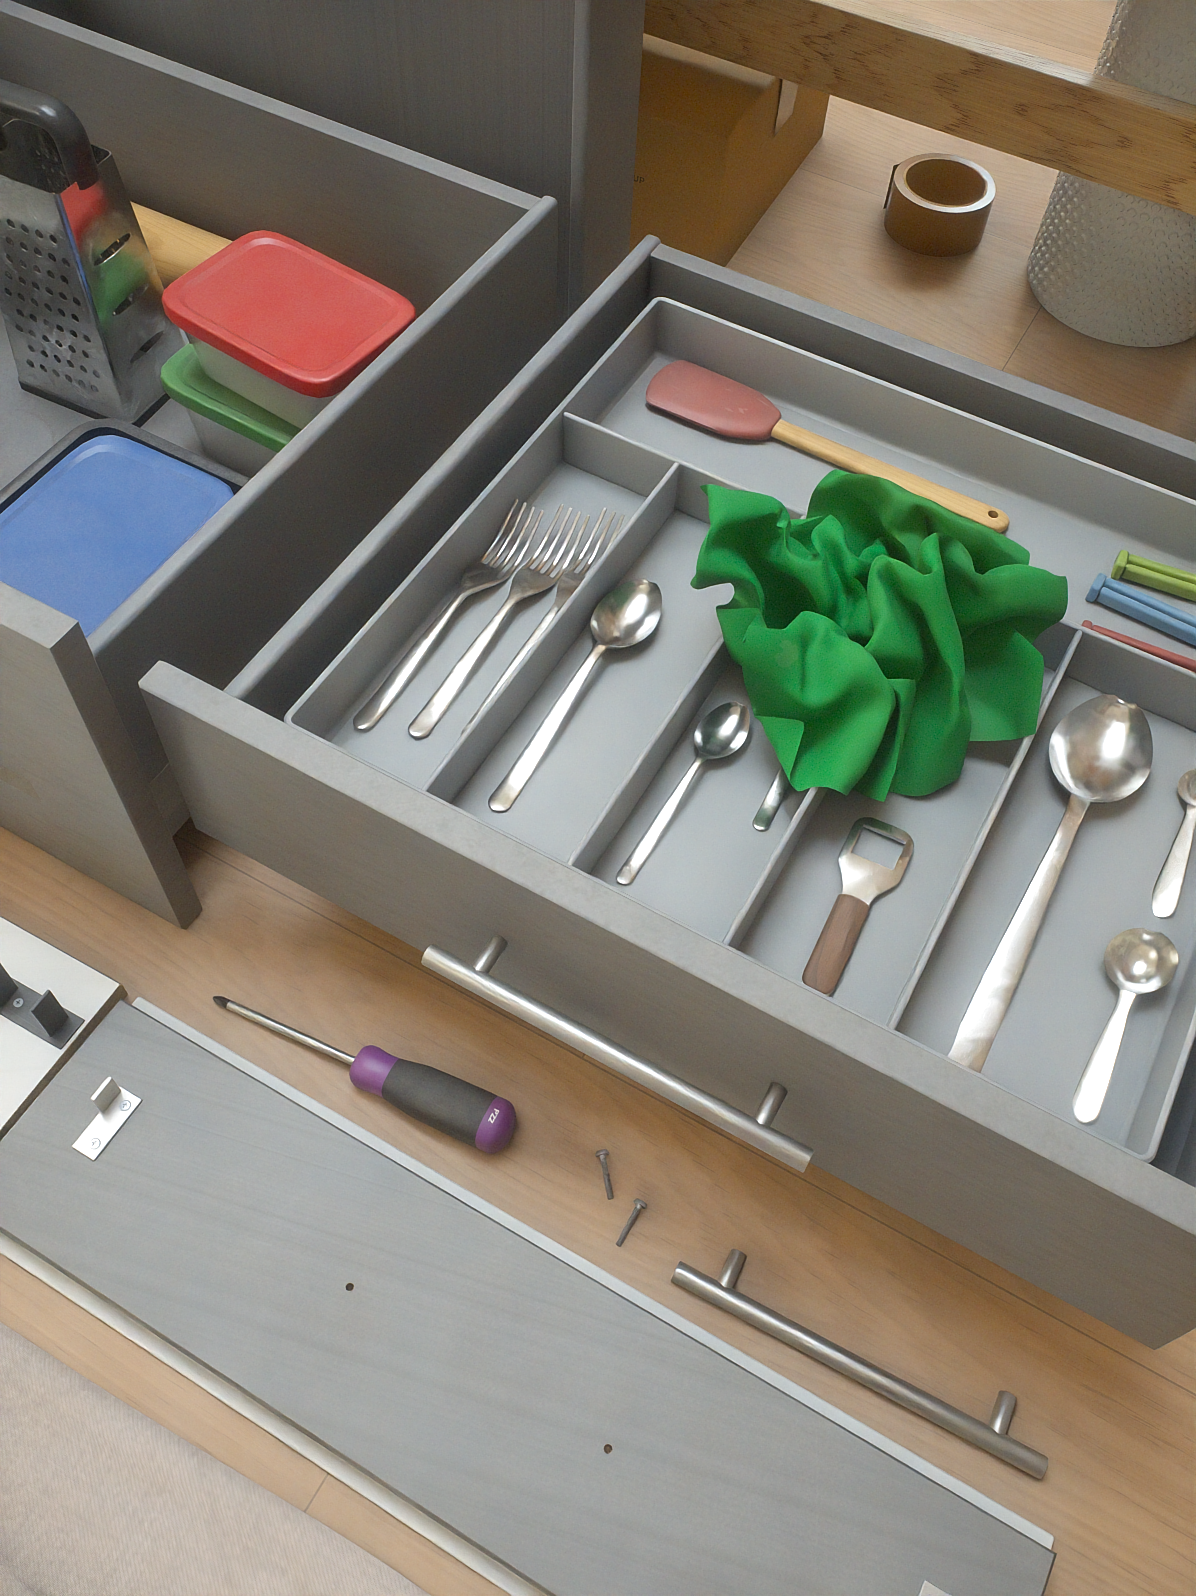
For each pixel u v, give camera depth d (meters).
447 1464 0.678
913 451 0.929
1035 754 0.793
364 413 0.827
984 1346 0.743
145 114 1.049
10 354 1.065
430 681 0.805
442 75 1.018
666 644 0.828
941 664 0.749
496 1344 0.710
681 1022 0.656
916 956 0.716
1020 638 0.751
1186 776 0.781
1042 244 1.236
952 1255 0.770
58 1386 0.703
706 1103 0.643
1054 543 0.889
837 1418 0.715
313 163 0.998
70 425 1.023
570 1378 0.702
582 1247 0.764
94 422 0.961
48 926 0.862
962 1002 0.702
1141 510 0.873
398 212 0.991
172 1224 0.738
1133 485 0.862
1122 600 0.848
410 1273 0.728
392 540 0.789
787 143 1.295
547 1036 0.834
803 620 0.740
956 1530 0.670
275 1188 0.751
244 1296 0.718
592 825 0.704
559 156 1.023
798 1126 0.678
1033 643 0.819
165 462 0.901
